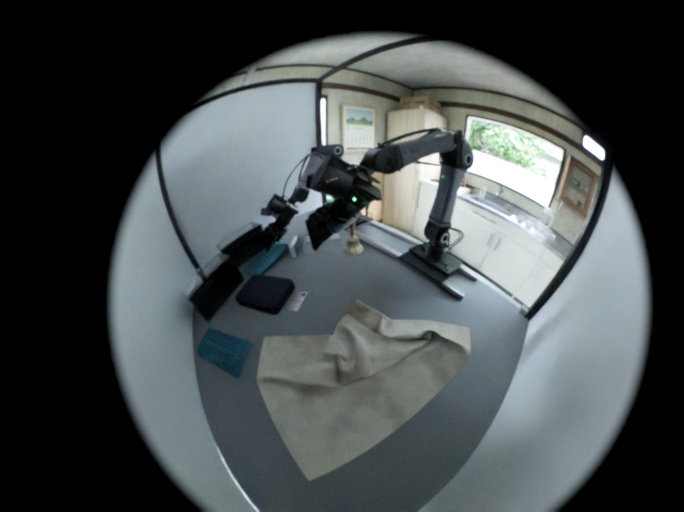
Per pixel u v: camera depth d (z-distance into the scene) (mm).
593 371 82
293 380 327
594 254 150
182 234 416
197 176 315
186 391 198
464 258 1812
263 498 126
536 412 162
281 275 565
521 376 301
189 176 272
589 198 425
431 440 264
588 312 145
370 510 156
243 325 417
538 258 1101
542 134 482
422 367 372
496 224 1293
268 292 466
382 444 261
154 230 173
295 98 354
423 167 1556
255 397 293
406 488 194
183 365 239
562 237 1035
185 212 373
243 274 573
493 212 1245
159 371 126
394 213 2260
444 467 220
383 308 482
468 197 1441
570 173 470
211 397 257
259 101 239
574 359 141
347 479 205
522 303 1512
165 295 247
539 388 200
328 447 248
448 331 436
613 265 79
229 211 605
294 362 363
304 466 211
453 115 1051
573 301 215
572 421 74
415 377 356
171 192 225
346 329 419
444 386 342
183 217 377
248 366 339
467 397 321
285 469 198
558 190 781
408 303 497
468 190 1612
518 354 384
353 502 168
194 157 222
